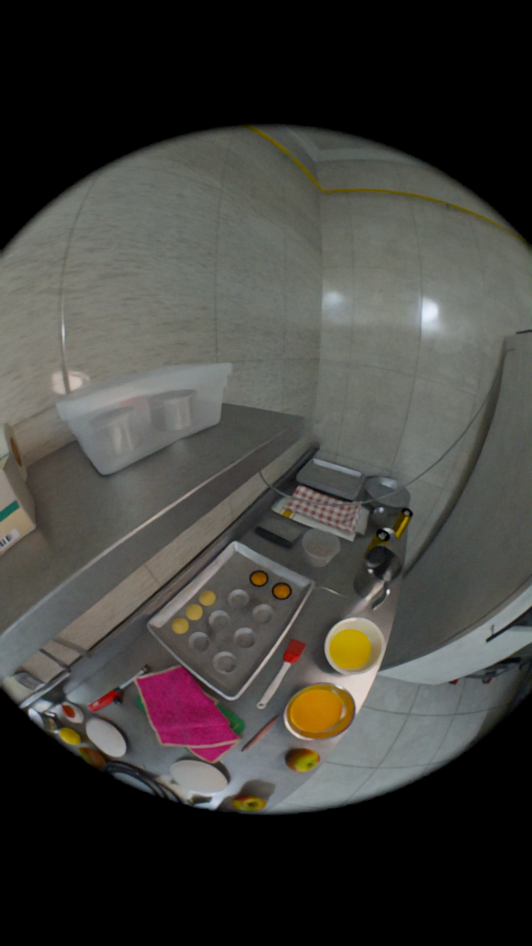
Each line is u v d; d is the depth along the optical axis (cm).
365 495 94.7
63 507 11.0
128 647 34.5
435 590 67.1
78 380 20.7
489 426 59.5
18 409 13.2
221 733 18.1
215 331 39.9
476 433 65.4
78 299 14.5
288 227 40.2
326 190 33.8
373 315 70.9
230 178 14.5
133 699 21.5
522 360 27.1
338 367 92.8
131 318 23.8
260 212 29.1
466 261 27.6
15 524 6.9
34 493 11.9
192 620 45.7
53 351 15.3
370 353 81.0
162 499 12.8
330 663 32.4
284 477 93.7
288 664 36.1
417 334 64.1
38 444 17.6
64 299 12.5
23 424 14.6
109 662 28.4
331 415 107.0
